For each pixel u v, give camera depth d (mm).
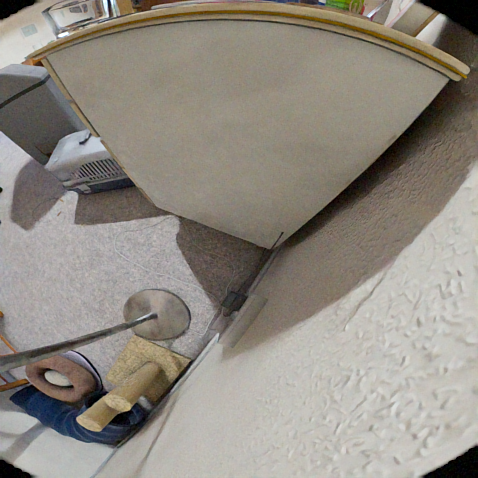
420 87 61
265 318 325
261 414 103
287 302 280
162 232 827
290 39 67
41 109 580
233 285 761
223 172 308
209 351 610
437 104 93
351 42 51
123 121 244
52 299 727
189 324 712
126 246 808
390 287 102
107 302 733
